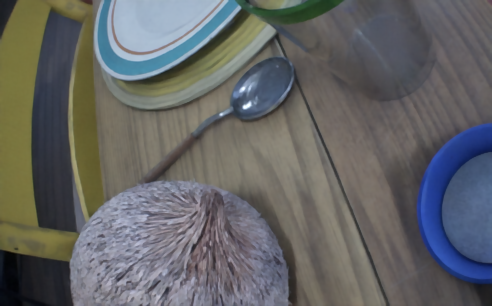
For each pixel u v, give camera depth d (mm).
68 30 2400
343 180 267
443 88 244
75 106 547
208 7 355
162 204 205
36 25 554
